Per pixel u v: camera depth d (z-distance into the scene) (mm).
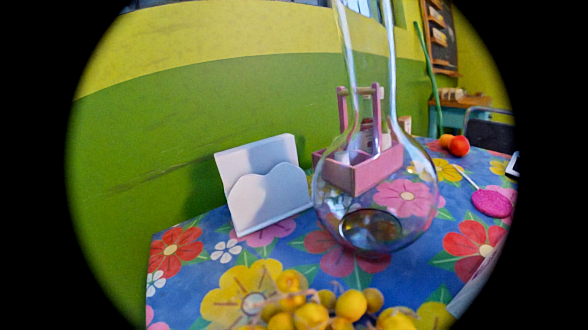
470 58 1219
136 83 296
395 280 165
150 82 311
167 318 150
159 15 277
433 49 897
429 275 156
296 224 283
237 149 261
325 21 491
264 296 177
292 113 511
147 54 292
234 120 431
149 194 361
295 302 129
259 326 130
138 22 259
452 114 914
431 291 139
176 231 304
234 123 433
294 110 512
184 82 349
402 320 85
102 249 310
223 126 420
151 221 373
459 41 1237
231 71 396
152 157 350
